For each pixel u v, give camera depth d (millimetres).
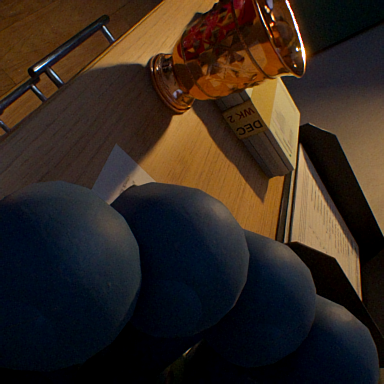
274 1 279
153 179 268
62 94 218
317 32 1643
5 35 1008
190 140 323
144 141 270
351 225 687
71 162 211
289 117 456
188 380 58
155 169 273
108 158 236
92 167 223
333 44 1687
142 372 56
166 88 295
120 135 251
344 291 432
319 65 1606
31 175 188
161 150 285
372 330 478
